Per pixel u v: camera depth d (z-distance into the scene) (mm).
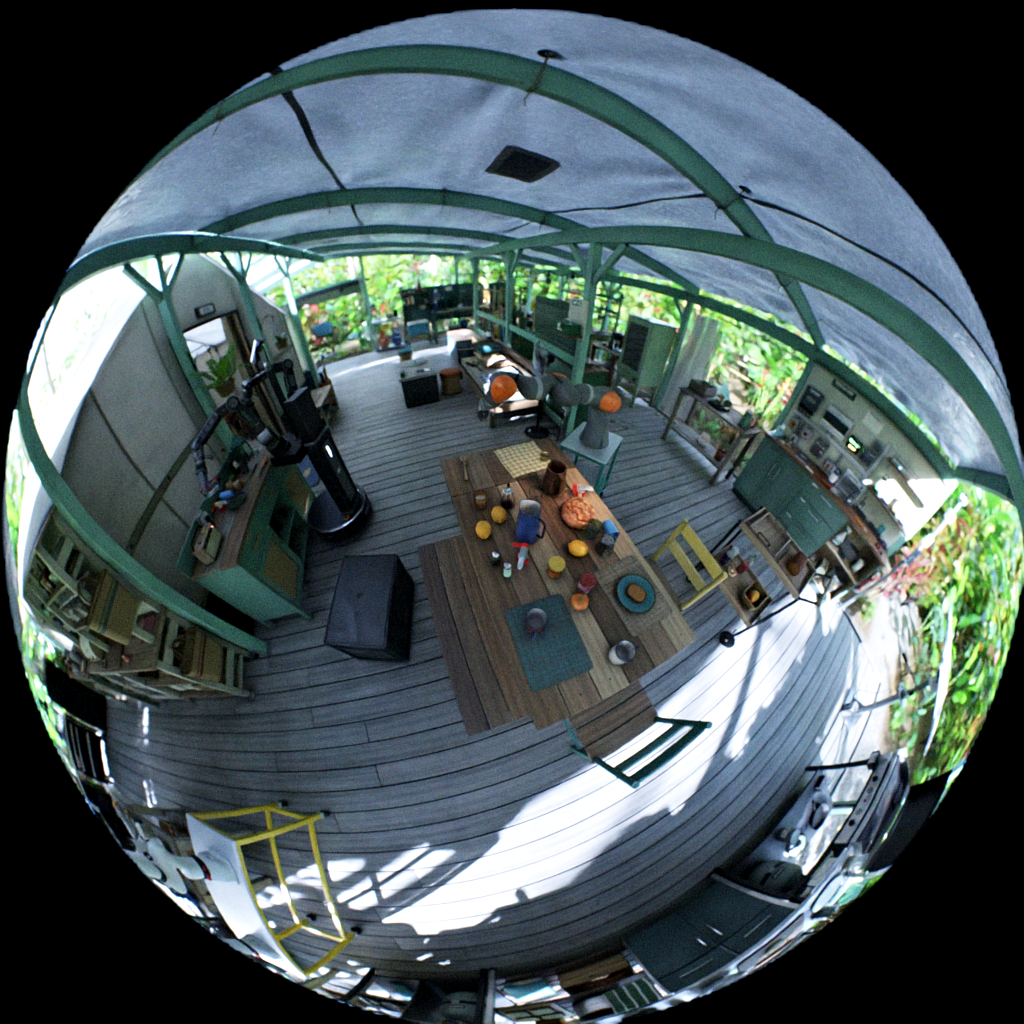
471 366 3700
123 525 499
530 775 1133
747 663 1473
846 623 1503
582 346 2208
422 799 995
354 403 3861
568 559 1240
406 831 841
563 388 1403
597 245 1460
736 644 1585
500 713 1033
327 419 3261
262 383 2228
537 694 862
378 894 484
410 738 1234
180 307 688
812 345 1456
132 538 561
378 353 5853
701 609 1800
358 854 666
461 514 1395
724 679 1425
